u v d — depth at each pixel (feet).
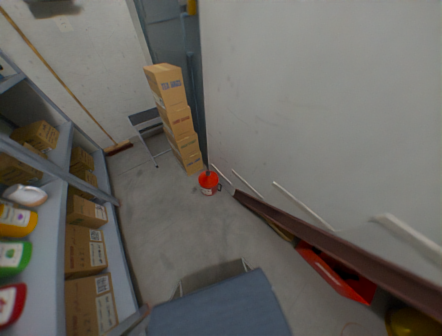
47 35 2.211
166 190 3.602
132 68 3.503
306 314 1.961
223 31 1.165
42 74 2.505
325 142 0.971
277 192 1.779
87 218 2.217
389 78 0.568
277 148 1.395
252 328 0.950
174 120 2.345
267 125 1.345
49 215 1.560
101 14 2.483
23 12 1.863
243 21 0.976
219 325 0.968
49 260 1.232
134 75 3.646
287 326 0.957
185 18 1.487
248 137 1.697
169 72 1.755
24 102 2.579
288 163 1.376
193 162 3.535
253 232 2.838
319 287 2.178
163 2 1.641
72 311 1.274
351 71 0.665
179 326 0.975
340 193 1.069
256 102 1.306
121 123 4.318
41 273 1.154
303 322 1.902
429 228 0.691
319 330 1.830
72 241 1.787
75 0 2.143
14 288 0.984
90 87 3.199
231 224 2.964
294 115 1.061
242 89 1.362
